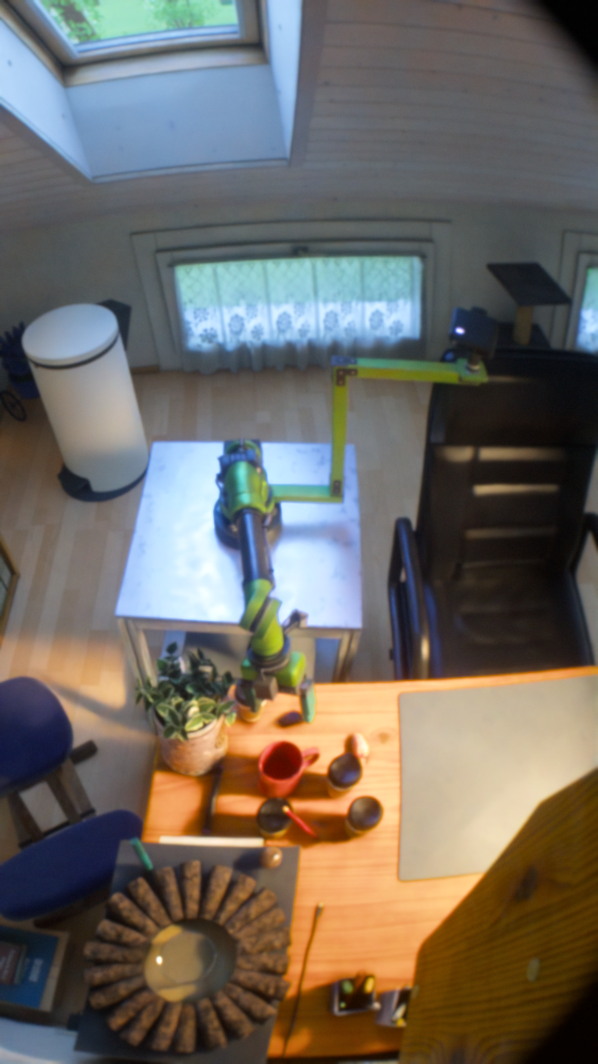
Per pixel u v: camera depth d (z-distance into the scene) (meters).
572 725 0.927
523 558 1.277
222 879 0.809
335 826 1.031
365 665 1.936
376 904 0.903
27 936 1.532
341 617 1.345
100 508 2.731
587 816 0.217
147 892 0.833
